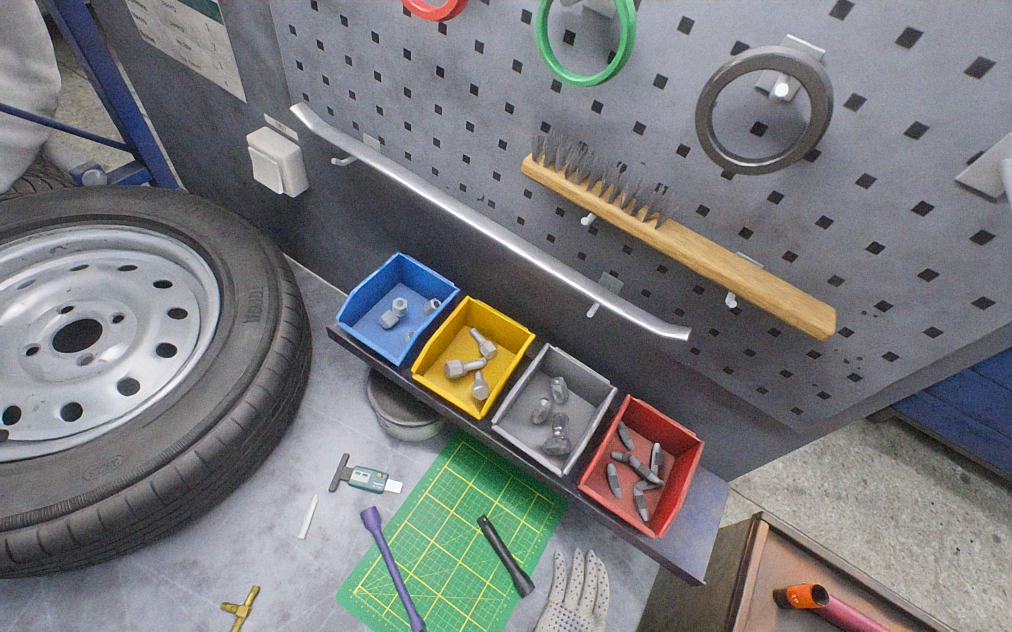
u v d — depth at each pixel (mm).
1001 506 1844
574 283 473
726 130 333
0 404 571
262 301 678
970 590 1630
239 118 690
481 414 562
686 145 355
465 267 637
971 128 264
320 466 729
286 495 697
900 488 1808
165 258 743
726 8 286
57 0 705
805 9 267
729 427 567
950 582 1633
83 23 746
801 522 1659
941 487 1844
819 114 272
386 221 665
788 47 267
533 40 363
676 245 370
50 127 796
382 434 773
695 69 317
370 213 673
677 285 448
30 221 683
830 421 478
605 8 319
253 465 667
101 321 663
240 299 674
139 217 722
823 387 436
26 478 507
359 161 582
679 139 354
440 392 580
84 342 771
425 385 585
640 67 335
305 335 744
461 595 664
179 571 624
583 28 338
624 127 371
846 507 1723
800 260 367
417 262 648
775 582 671
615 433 624
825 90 268
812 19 269
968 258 306
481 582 677
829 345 404
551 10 341
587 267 495
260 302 676
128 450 538
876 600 682
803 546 693
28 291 649
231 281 688
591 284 477
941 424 1789
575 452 542
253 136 646
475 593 668
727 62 286
